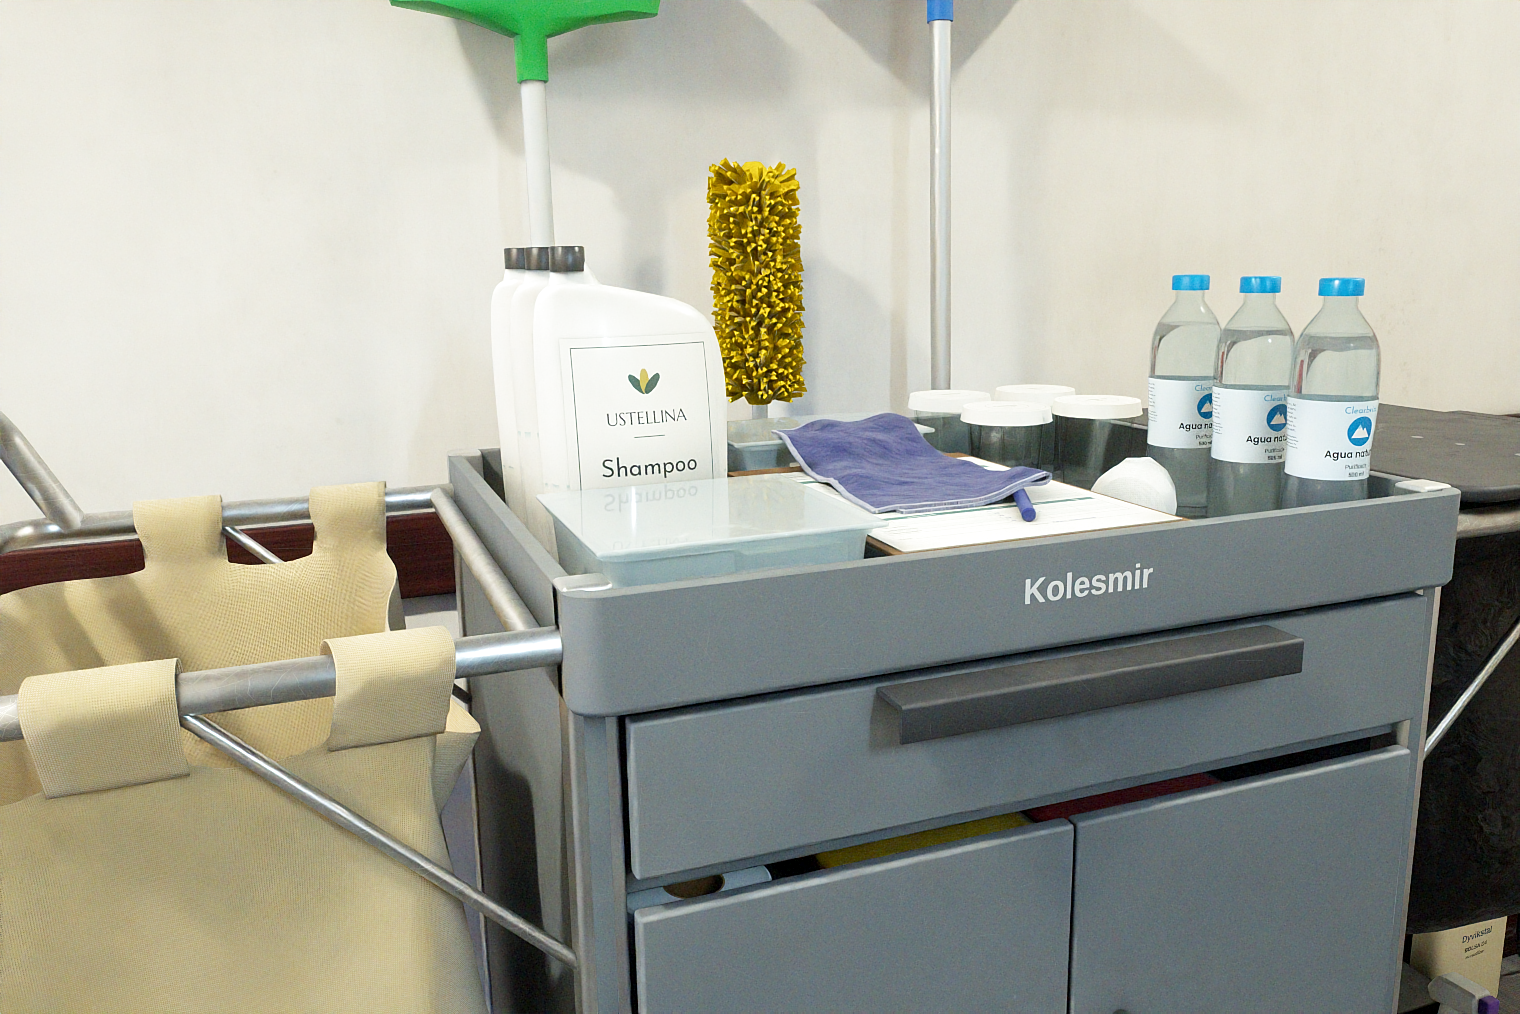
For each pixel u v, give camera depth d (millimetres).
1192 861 842
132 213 1119
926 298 1436
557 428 868
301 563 1052
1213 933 863
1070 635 764
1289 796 865
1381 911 925
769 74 1315
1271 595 820
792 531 792
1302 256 1631
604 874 694
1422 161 1677
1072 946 819
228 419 1182
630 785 680
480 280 1244
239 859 641
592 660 651
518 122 1229
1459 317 1758
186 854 630
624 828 760
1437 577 876
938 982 780
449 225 1223
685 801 688
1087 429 1276
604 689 656
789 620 689
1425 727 925
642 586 661
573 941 716
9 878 595
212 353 1165
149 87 1105
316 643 1067
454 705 834
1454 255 1732
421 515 1254
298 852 653
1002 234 1457
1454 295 1747
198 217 1139
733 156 1317
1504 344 1802
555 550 890
